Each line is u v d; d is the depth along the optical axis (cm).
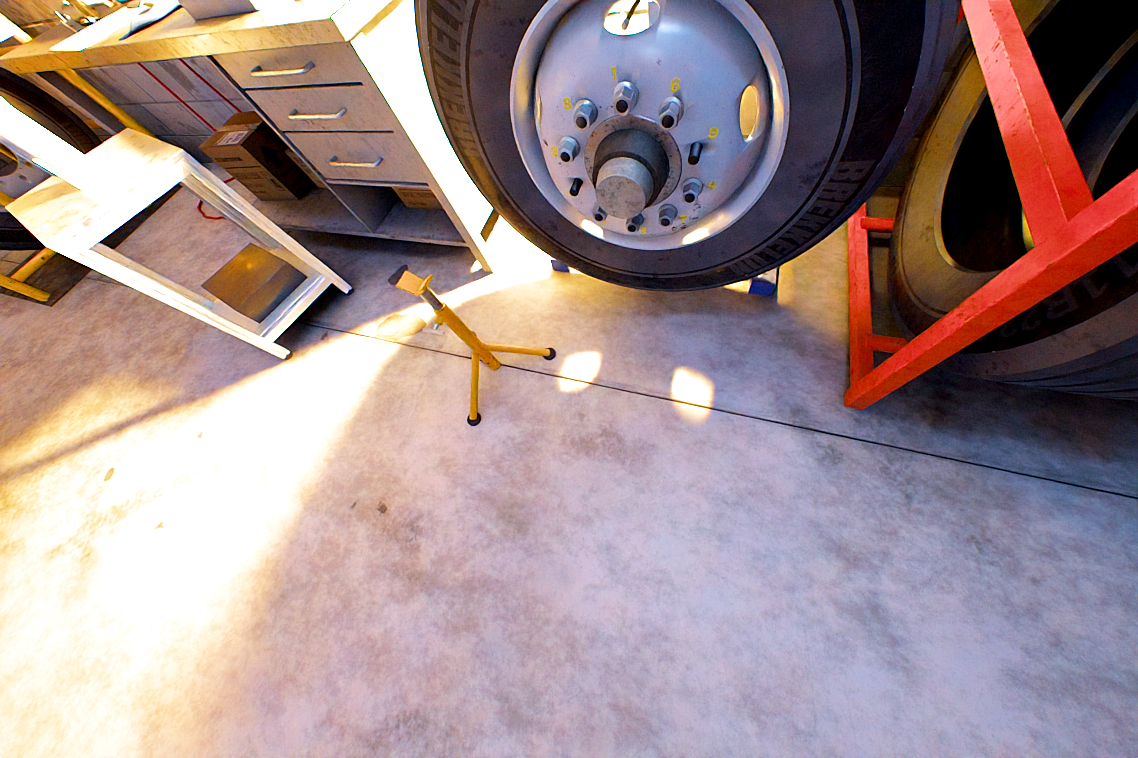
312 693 97.1
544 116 73.7
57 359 185.2
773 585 90.3
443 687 92.6
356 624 103.0
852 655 81.9
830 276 128.0
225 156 166.2
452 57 70.2
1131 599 78.2
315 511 121.3
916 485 94.7
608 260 112.0
